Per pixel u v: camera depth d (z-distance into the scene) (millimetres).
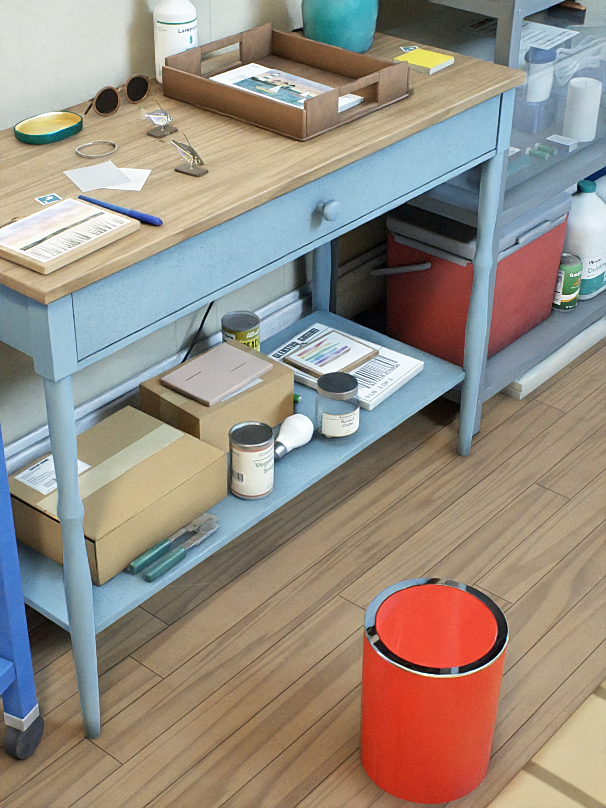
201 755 2035
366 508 2563
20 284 1622
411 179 2161
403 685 1846
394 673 1845
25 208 1793
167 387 2356
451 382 2577
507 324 2843
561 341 2947
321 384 2351
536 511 2563
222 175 1896
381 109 2127
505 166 2458
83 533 1858
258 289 2726
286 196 1920
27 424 2347
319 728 2085
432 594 1958
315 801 1964
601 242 3002
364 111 2095
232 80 2187
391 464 2687
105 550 2031
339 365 2559
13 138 2001
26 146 1976
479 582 2385
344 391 2333
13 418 2315
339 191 2018
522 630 2281
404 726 1887
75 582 1878
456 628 1898
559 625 2293
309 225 1990
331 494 2599
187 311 1842
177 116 2088
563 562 2435
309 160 1947
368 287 3022
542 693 2156
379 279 3045
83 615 1913
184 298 1827
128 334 1765
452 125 2198
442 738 1886
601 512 2564
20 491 2104
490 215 2417
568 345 3023
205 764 2020
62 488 1794
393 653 1852
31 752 2029
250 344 2534
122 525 2043
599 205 3005
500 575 2402
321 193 1984
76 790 1975
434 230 2695
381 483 2632
